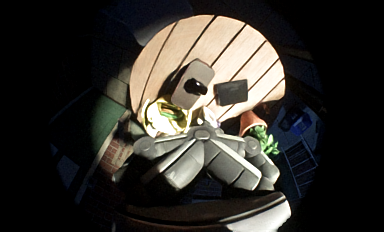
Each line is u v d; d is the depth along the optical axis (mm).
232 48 214
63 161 458
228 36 192
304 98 327
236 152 52
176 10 289
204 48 231
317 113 239
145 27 353
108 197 588
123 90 1183
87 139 780
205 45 224
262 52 195
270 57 196
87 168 615
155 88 341
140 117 456
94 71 958
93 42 656
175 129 394
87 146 737
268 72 230
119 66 935
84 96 987
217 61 252
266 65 218
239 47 207
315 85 594
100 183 624
